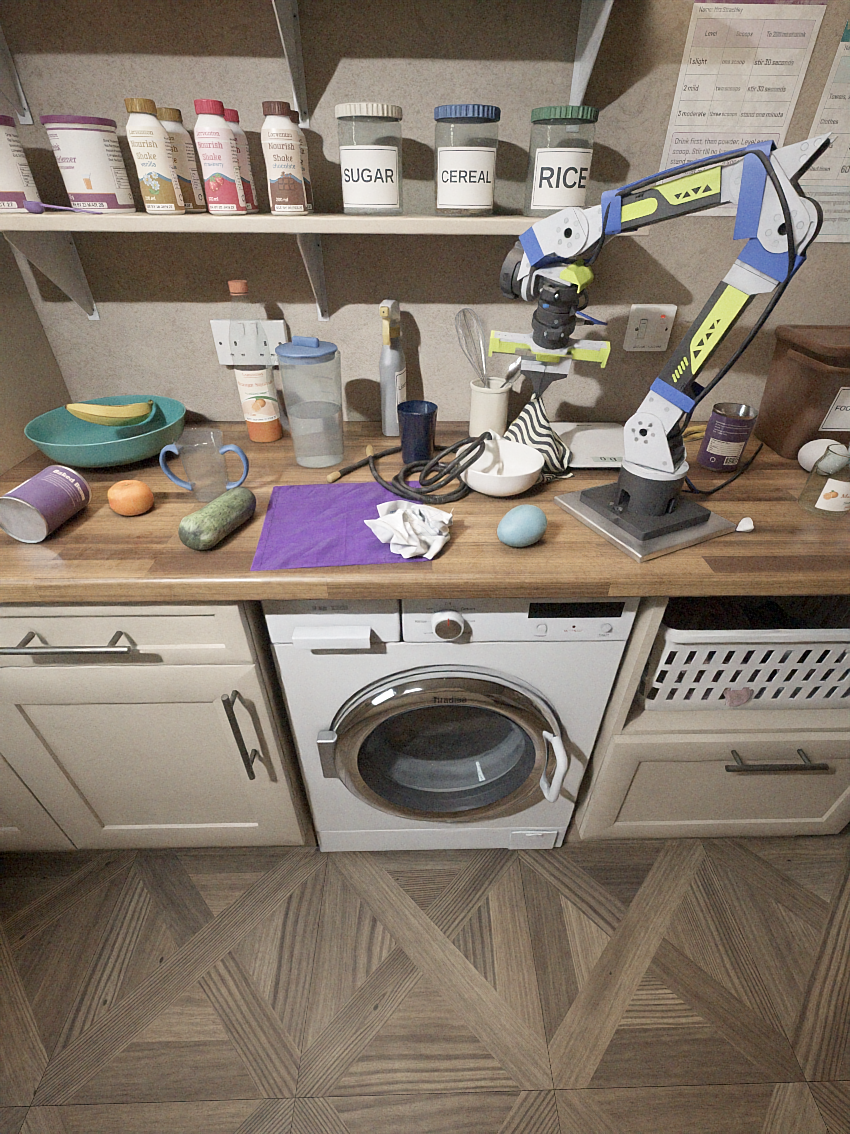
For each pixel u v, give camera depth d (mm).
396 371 1027
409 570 714
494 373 1127
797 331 982
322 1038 999
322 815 1163
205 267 998
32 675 819
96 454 886
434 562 730
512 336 815
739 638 853
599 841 1309
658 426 723
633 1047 992
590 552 754
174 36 813
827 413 960
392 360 1016
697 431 1114
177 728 916
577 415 1187
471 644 860
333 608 802
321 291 1023
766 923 1164
